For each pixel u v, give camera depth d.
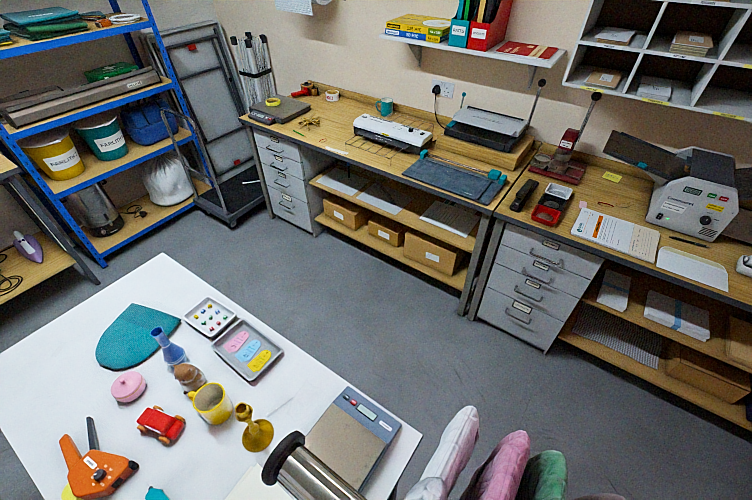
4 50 1.725
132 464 0.892
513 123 1.879
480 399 1.839
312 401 1.040
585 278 1.569
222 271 2.498
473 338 2.101
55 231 2.083
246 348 1.158
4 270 2.173
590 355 2.018
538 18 1.676
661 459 1.636
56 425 0.994
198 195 2.960
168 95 2.735
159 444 0.958
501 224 1.649
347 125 2.232
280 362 1.130
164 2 2.565
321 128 2.203
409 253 2.283
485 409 1.802
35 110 1.926
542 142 1.956
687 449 1.666
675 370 1.689
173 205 2.861
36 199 2.404
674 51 1.263
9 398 1.050
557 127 1.898
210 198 2.844
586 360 1.995
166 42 2.605
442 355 2.021
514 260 1.738
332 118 2.308
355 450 0.904
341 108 2.424
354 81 2.485
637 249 1.399
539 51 1.643
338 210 2.506
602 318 1.975
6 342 2.094
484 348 2.052
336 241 2.720
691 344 1.496
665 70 1.520
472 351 2.039
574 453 1.655
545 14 1.652
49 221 2.040
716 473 1.594
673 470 1.604
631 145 1.582
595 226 1.502
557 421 1.759
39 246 2.292
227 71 3.032
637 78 1.530
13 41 1.826
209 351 1.159
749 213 1.523
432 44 1.771
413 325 2.168
